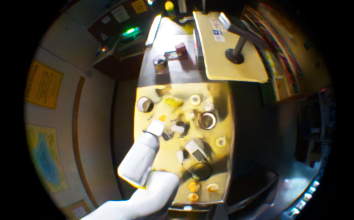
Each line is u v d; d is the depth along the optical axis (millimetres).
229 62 300
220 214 926
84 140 837
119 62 984
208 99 508
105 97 1363
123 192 1305
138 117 557
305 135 598
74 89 683
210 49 321
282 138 996
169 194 147
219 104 495
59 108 435
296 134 876
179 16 695
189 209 376
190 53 575
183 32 627
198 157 439
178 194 438
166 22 697
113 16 531
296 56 330
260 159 1050
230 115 475
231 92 468
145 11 626
